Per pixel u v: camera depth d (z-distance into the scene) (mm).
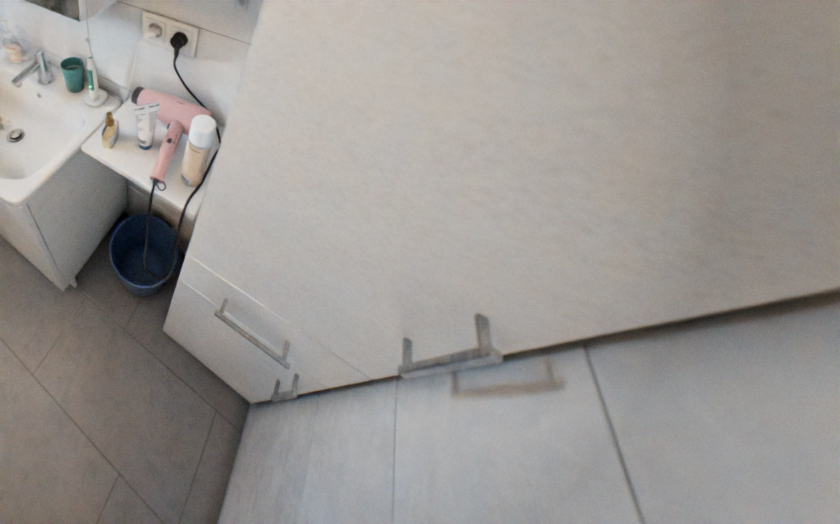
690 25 152
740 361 200
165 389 1102
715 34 150
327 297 450
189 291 766
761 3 139
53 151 1021
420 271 329
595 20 168
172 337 1137
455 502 323
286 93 302
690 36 154
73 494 929
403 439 417
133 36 836
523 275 268
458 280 308
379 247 342
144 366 1148
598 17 167
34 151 1024
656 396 227
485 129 225
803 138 152
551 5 174
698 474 197
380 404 486
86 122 942
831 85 140
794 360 183
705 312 211
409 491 376
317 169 332
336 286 424
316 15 247
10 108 1170
